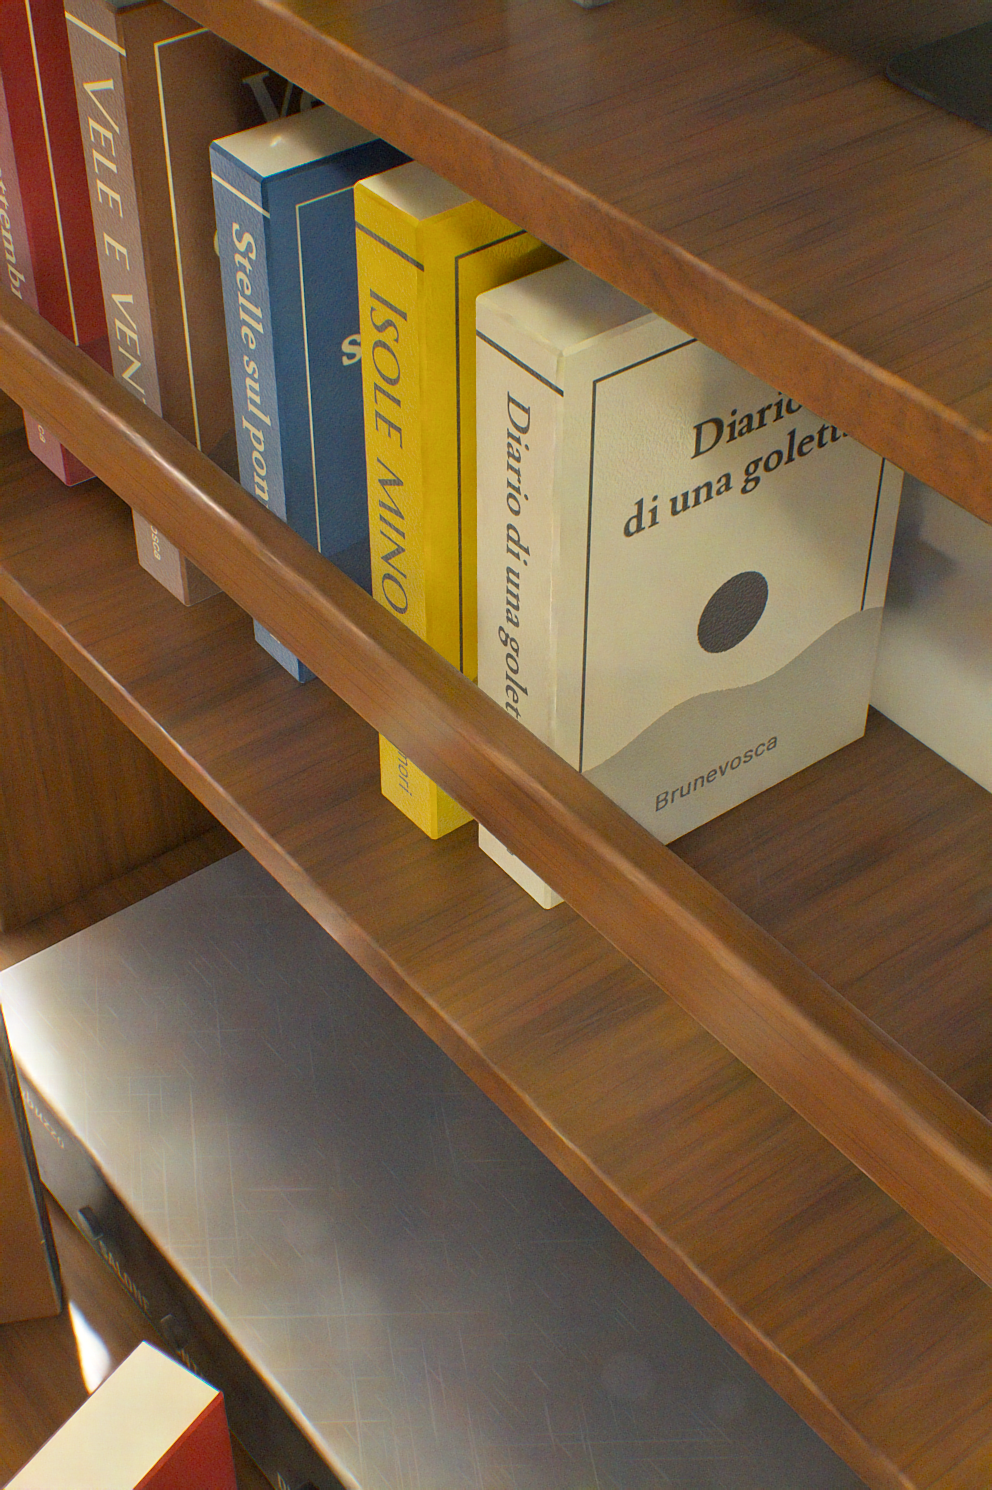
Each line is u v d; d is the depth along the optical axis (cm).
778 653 70.7
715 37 50.3
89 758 104.5
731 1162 63.4
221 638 81.1
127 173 70.8
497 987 68.4
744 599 67.9
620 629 64.8
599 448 59.7
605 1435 77.0
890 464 68.8
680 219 44.0
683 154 46.1
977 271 42.5
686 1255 61.1
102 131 71.0
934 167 45.7
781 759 74.4
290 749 76.6
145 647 80.7
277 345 69.7
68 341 75.6
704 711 69.9
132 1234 85.6
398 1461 76.3
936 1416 57.4
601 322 57.9
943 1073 65.9
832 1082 52.7
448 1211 84.1
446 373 61.5
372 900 71.2
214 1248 82.8
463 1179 85.2
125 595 83.0
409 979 68.7
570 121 47.2
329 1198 84.5
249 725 77.5
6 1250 87.9
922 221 44.0
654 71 49.0
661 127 47.0
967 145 46.4
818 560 69.2
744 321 42.4
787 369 41.9
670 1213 62.1
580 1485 75.6
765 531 66.6
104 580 83.7
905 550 73.5
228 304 71.1
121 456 72.4
